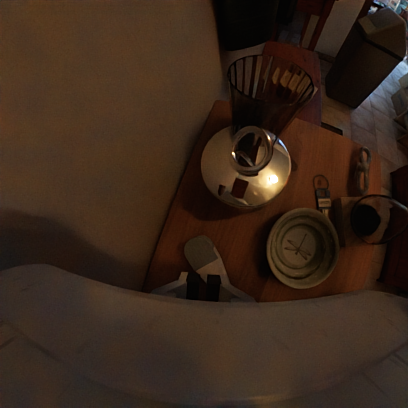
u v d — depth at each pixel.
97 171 0.087
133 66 0.077
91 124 0.070
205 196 0.188
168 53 0.099
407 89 0.637
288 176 0.114
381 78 0.537
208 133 0.204
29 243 0.052
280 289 0.152
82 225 0.087
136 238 0.162
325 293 0.140
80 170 0.074
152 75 0.096
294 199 0.168
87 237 0.093
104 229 0.109
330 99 0.982
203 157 0.129
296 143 0.180
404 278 0.461
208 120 0.209
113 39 0.054
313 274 0.136
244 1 0.108
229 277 0.165
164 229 0.189
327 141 0.172
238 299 0.063
